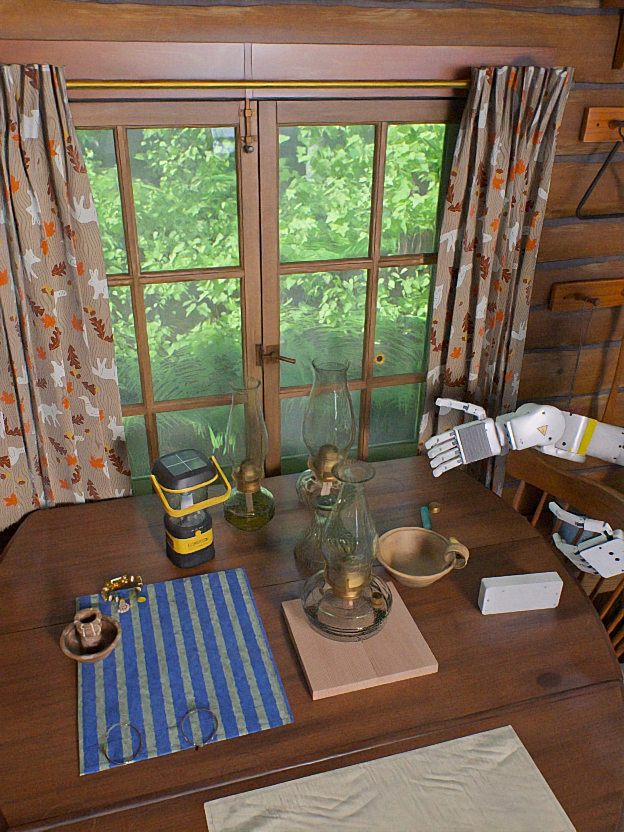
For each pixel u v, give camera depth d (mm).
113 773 1075
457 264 1680
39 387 1566
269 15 1394
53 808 1026
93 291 1464
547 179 1589
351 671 1229
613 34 1601
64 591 1421
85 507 1671
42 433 1625
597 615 1392
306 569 1490
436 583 1459
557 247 1814
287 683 1229
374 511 1675
